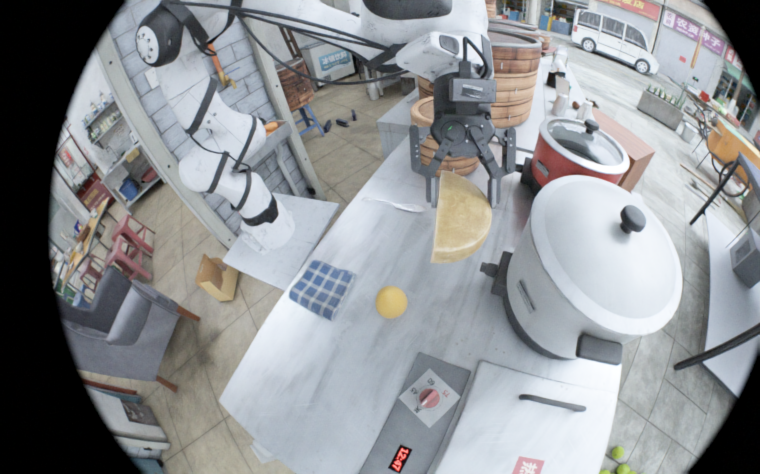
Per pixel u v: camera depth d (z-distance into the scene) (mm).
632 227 221
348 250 551
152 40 147
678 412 567
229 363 1024
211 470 583
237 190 510
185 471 516
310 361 393
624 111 2824
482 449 268
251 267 649
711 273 822
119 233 1247
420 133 291
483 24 240
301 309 462
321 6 270
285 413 325
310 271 512
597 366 333
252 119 472
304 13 258
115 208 2440
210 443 693
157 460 465
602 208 271
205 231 1716
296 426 311
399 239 561
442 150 300
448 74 250
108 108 1386
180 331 1120
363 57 327
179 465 528
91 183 1967
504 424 290
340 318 448
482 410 310
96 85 1026
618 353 203
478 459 258
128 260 1180
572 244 252
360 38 235
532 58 654
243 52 819
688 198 1549
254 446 313
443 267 507
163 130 615
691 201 1519
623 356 894
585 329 227
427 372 371
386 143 1028
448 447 277
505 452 259
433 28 240
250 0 184
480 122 277
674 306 189
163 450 550
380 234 574
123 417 425
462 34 229
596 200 284
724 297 693
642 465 471
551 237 272
